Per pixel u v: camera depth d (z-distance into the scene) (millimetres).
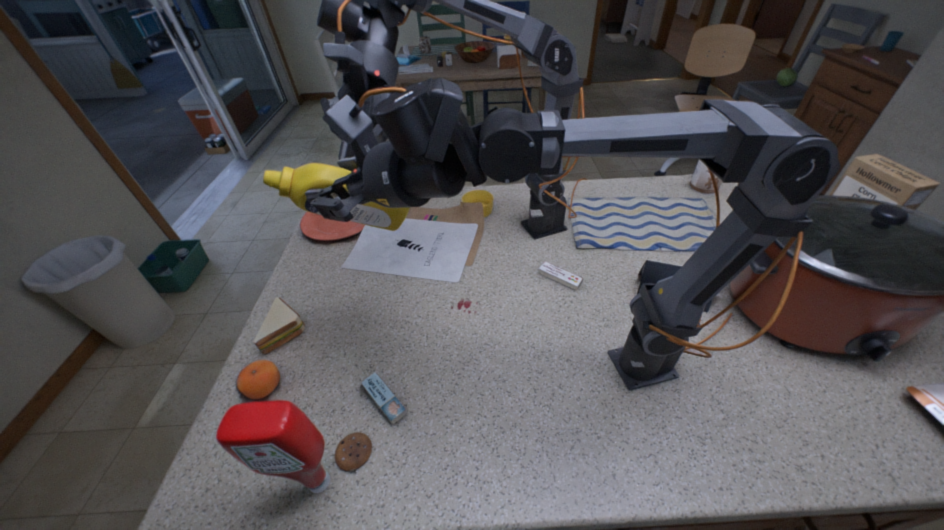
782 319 643
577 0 3759
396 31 561
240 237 2457
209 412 620
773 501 500
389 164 387
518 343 697
